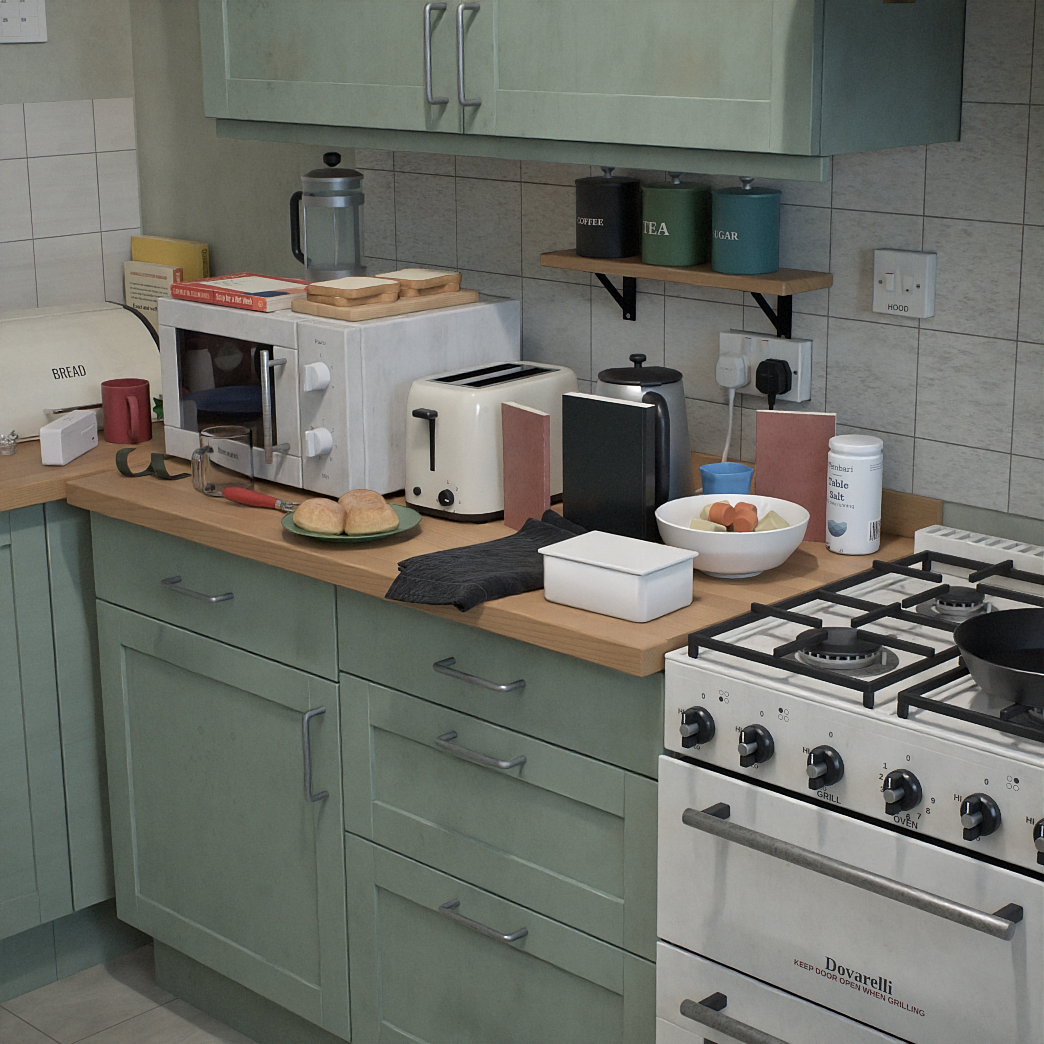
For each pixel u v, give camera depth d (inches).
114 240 153.13
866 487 104.86
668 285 118.30
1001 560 102.34
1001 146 101.08
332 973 116.36
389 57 113.74
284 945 119.83
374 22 114.06
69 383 135.98
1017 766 79.99
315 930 117.29
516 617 97.17
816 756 85.53
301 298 119.36
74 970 137.53
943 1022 84.46
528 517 109.98
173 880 127.20
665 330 119.13
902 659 91.89
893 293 106.32
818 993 89.10
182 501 118.50
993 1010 82.51
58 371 135.83
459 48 107.12
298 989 119.12
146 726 126.00
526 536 107.60
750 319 114.47
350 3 115.17
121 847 130.30
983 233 102.76
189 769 123.47
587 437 105.71
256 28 121.51
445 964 109.28
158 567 121.08
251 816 119.70
